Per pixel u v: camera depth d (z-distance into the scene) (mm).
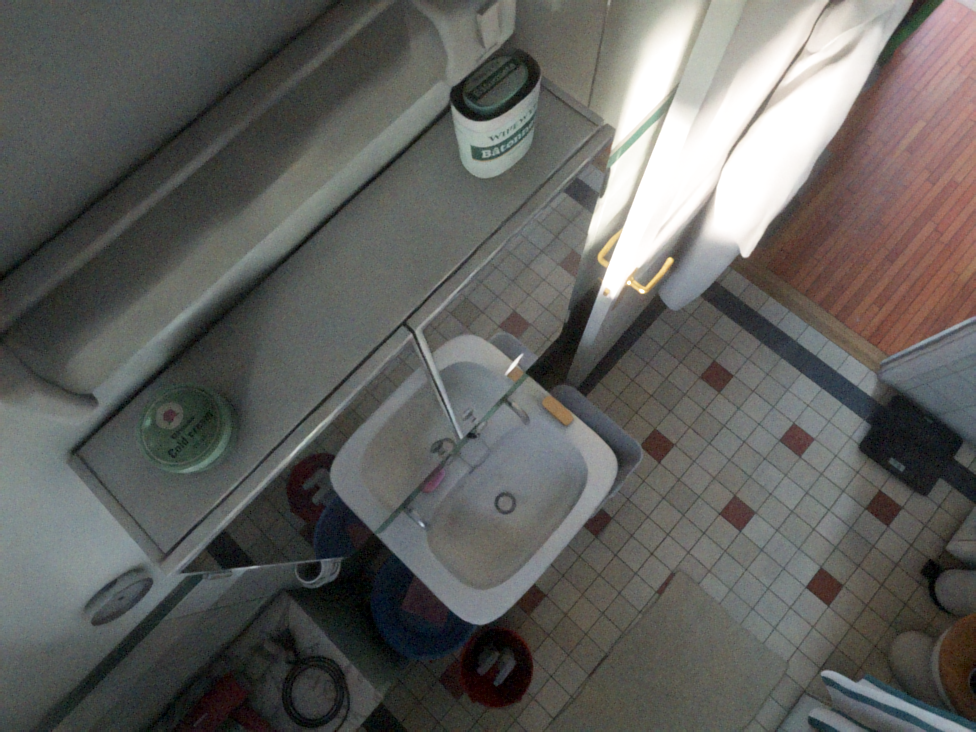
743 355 2459
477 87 503
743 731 2086
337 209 585
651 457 2357
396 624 1806
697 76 760
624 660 2156
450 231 567
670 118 847
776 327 2486
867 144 2708
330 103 400
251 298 556
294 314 550
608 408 2417
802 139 1195
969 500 2270
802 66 1147
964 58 2814
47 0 291
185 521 501
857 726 1646
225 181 386
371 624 1840
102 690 983
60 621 727
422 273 556
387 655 1712
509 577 1495
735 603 2199
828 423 2369
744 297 2528
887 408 2352
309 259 565
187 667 1291
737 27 678
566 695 2136
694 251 1689
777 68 1129
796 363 2441
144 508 506
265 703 1399
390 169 589
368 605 1993
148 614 930
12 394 347
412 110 570
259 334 545
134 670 1037
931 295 2499
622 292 1453
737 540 2260
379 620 1735
